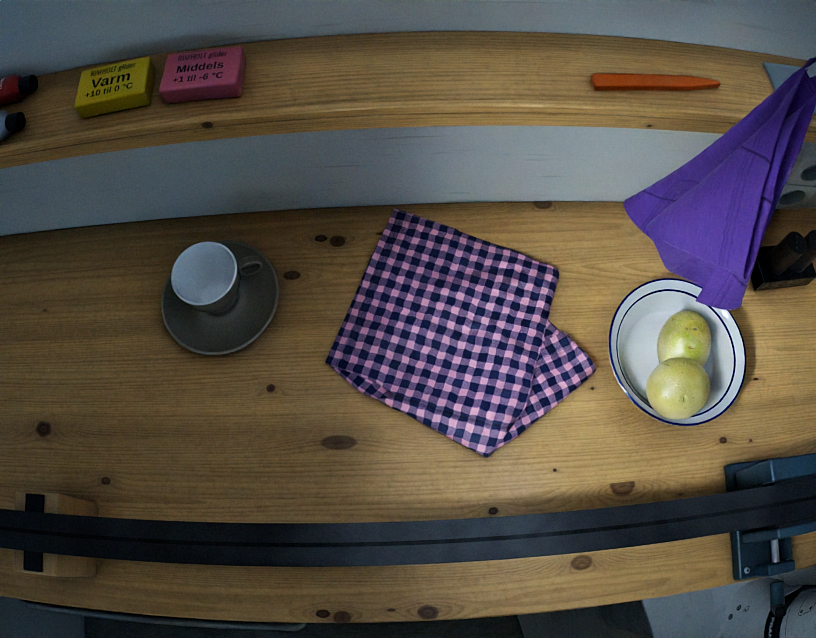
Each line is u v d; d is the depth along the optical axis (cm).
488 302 77.8
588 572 67.3
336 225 82.6
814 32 50.4
